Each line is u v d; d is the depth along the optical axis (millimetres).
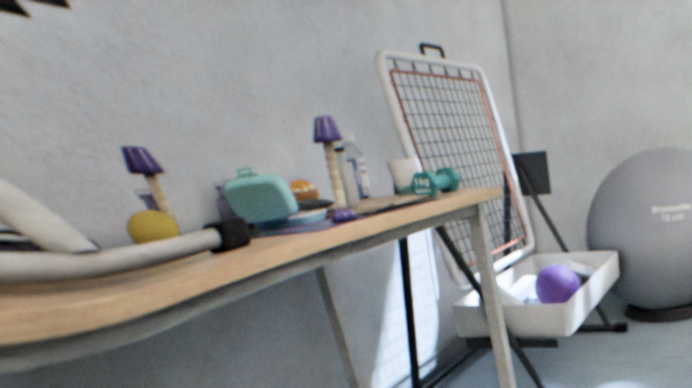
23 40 993
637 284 2399
